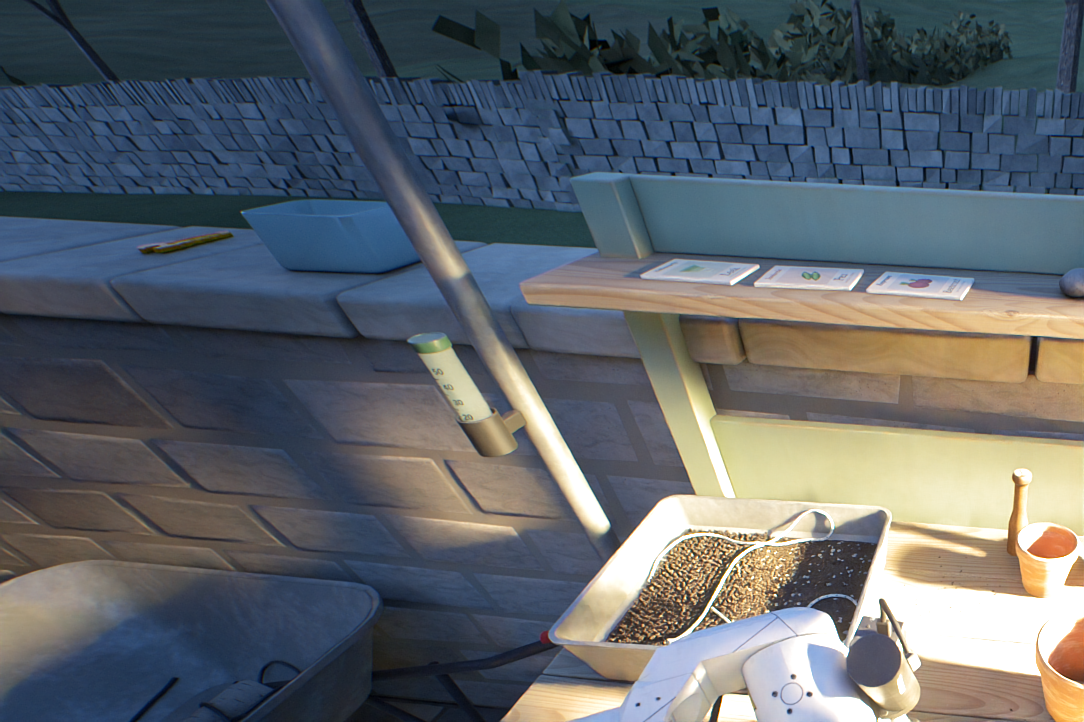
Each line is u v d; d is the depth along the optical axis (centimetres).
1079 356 78.4
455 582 130.6
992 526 97.7
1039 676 71.8
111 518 126.9
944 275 69.0
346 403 99.1
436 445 103.7
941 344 78.2
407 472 108.9
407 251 92.6
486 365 78.5
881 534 77.9
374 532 121.3
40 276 85.6
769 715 33.2
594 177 66.1
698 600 74.2
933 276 67.0
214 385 99.4
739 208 68.6
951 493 93.8
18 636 118.2
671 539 83.3
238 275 87.2
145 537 130.5
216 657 132.7
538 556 121.9
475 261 96.4
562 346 83.7
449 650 150.7
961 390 86.3
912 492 94.4
